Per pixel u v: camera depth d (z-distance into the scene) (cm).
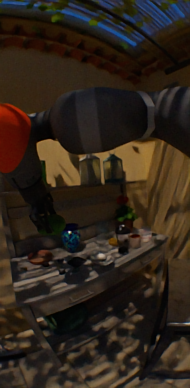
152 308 113.6
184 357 47.3
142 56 108.1
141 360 57.1
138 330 89.4
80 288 63.2
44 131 34.3
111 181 119.3
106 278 72.4
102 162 130.4
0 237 84.3
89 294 61.4
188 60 87.6
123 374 46.7
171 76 113.2
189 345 56.9
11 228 88.9
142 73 132.2
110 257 81.7
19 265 76.3
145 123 27.2
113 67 124.7
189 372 31.3
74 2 38.7
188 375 26.0
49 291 55.2
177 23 49.1
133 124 24.3
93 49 102.4
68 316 80.5
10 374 35.7
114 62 125.8
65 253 94.1
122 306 101.3
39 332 49.6
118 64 128.4
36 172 32.5
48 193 45.4
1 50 68.1
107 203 135.1
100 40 91.2
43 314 52.2
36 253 91.3
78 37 83.3
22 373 40.6
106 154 132.7
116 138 24.0
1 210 81.0
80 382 41.1
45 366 52.8
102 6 43.1
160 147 146.2
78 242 92.2
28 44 75.5
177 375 29.7
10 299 84.5
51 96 99.9
